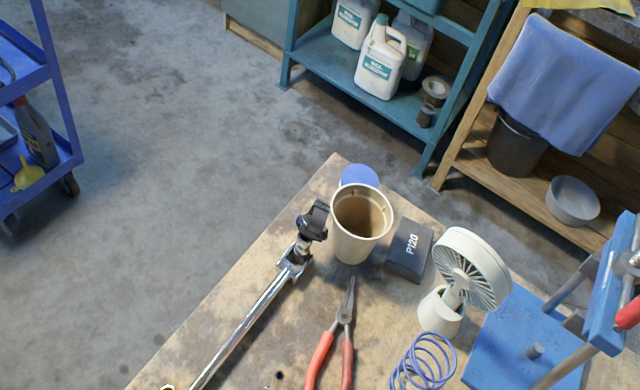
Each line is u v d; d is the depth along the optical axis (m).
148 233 1.724
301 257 0.711
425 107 1.994
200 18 2.508
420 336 0.576
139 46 2.295
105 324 1.510
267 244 0.736
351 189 0.727
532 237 2.048
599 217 1.928
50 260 1.599
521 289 0.761
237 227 1.807
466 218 2.042
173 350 0.618
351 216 0.761
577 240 1.835
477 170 1.957
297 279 0.697
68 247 1.637
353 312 0.696
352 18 2.170
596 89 1.422
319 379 0.631
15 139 1.637
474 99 1.759
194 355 0.620
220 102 2.176
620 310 0.477
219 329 0.645
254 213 1.858
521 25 1.527
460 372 0.673
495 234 2.020
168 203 1.813
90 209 1.737
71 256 1.620
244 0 2.277
